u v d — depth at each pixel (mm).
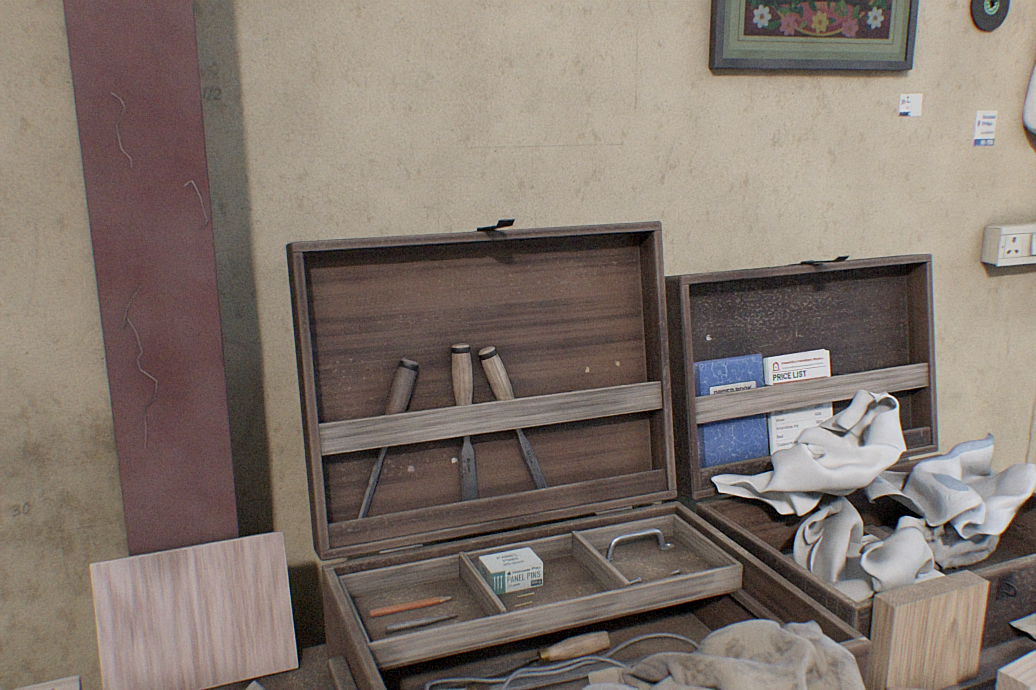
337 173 1520
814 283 1747
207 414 1318
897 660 1256
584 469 1539
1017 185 2109
